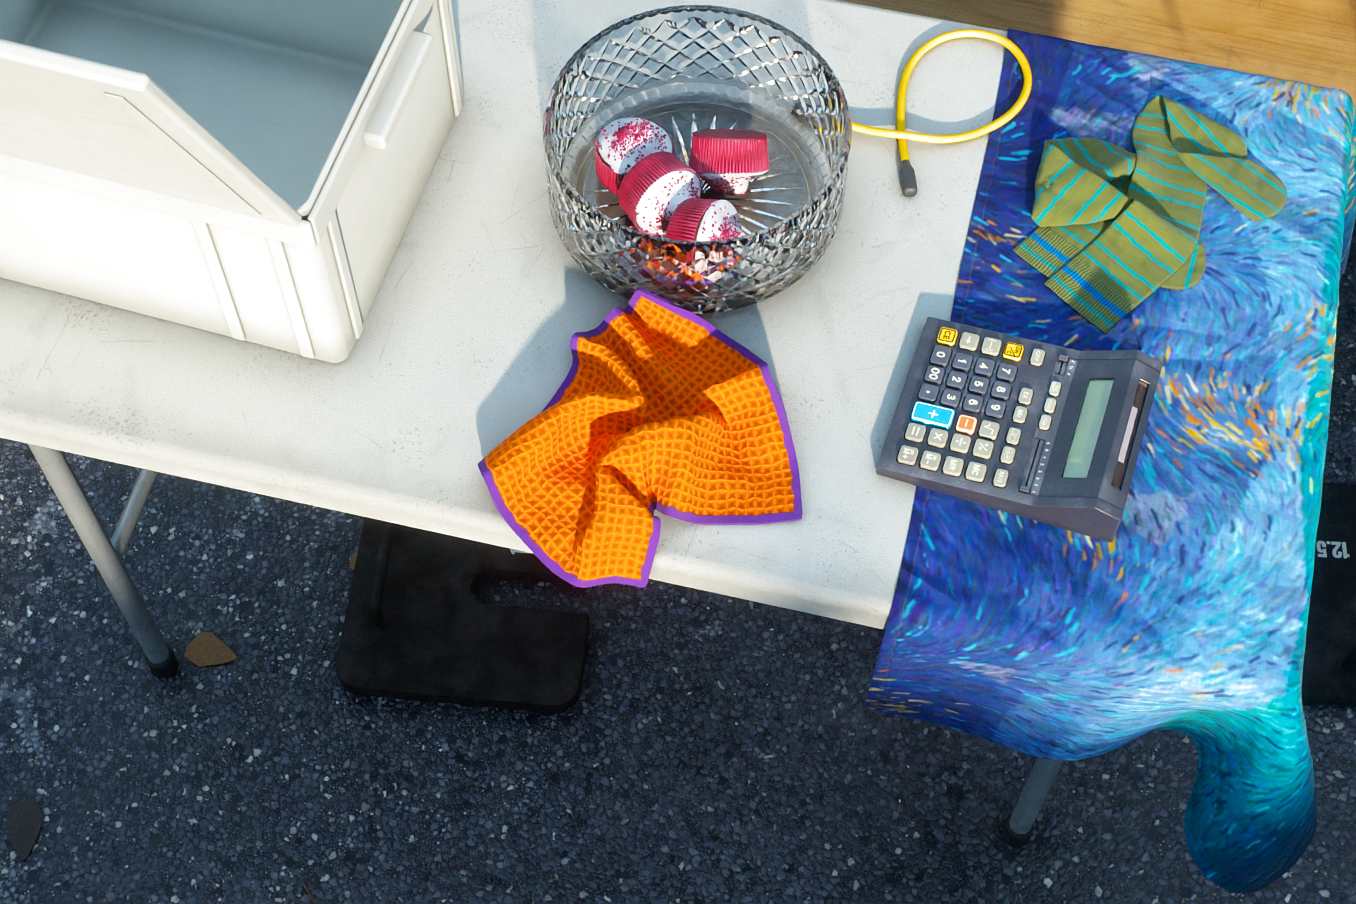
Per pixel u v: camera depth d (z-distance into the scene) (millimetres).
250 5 1745
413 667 2270
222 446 1588
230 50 1784
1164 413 1606
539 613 2304
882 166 1730
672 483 1539
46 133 1331
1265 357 1633
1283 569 1536
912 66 1778
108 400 1609
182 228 1508
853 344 1639
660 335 1634
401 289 1664
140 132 1243
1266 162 1733
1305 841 1648
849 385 1619
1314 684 2265
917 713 1660
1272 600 1523
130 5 1795
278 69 1773
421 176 1694
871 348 1637
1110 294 1661
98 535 1996
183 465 1592
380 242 1630
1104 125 1752
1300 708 1505
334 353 1609
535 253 1683
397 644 2284
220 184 1333
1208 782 1629
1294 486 1573
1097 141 1741
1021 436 1570
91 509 1964
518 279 1669
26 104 1254
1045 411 1580
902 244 1689
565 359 1630
